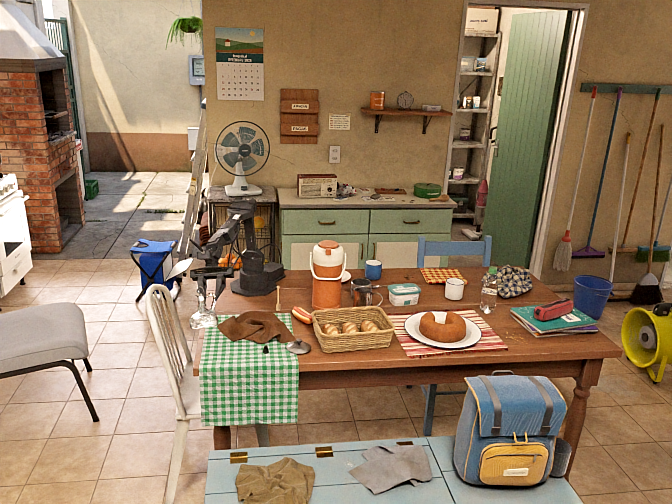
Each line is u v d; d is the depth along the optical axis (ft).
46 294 13.530
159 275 12.966
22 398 9.668
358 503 5.782
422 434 9.150
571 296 14.512
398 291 7.828
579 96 12.938
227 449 6.817
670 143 13.671
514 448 5.737
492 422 5.638
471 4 12.093
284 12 11.460
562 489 6.068
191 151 25.809
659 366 11.407
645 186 13.996
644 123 13.394
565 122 13.102
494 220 16.460
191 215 13.968
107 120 25.019
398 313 7.656
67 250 16.302
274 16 11.462
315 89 12.058
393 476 5.994
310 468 6.217
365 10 11.656
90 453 8.463
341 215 11.767
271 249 12.352
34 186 15.337
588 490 8.112
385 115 12.488
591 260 14.547
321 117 12.313
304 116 12.220
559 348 6.912
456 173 19.438
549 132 13.626
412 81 12.303
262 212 12.896
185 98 25.135
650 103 13.234
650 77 13.007
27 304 13.001
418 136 12.759
